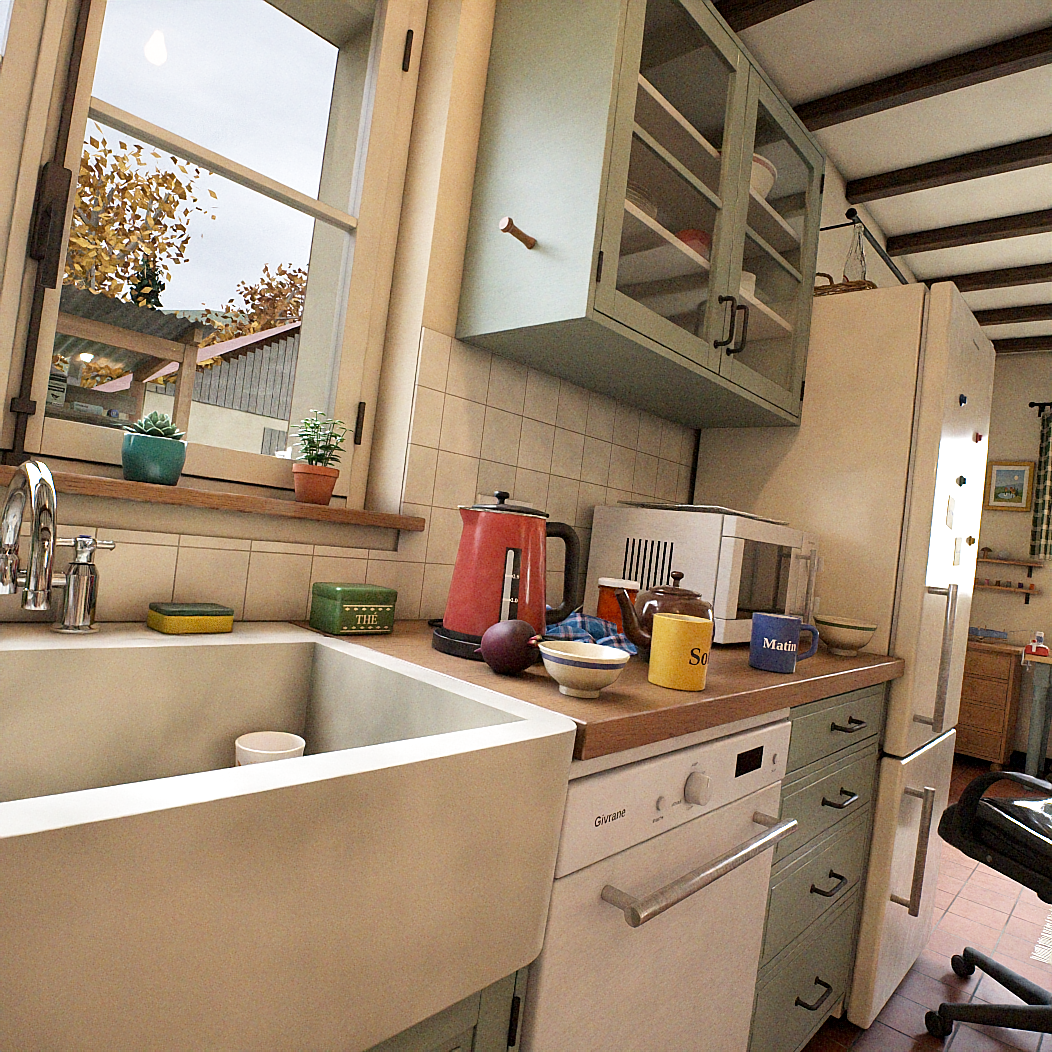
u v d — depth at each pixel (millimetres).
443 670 871
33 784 724
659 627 935
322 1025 484
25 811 363
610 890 771
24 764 717
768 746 1073
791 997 1302
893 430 1634
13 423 913
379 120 1286
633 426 1769
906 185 2586
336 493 1284
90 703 762
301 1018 471
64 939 357
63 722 743
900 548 1617
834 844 1406
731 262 1442
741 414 1705
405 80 1330
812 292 1761
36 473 688
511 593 982
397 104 1312
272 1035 455
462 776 561
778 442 1827
